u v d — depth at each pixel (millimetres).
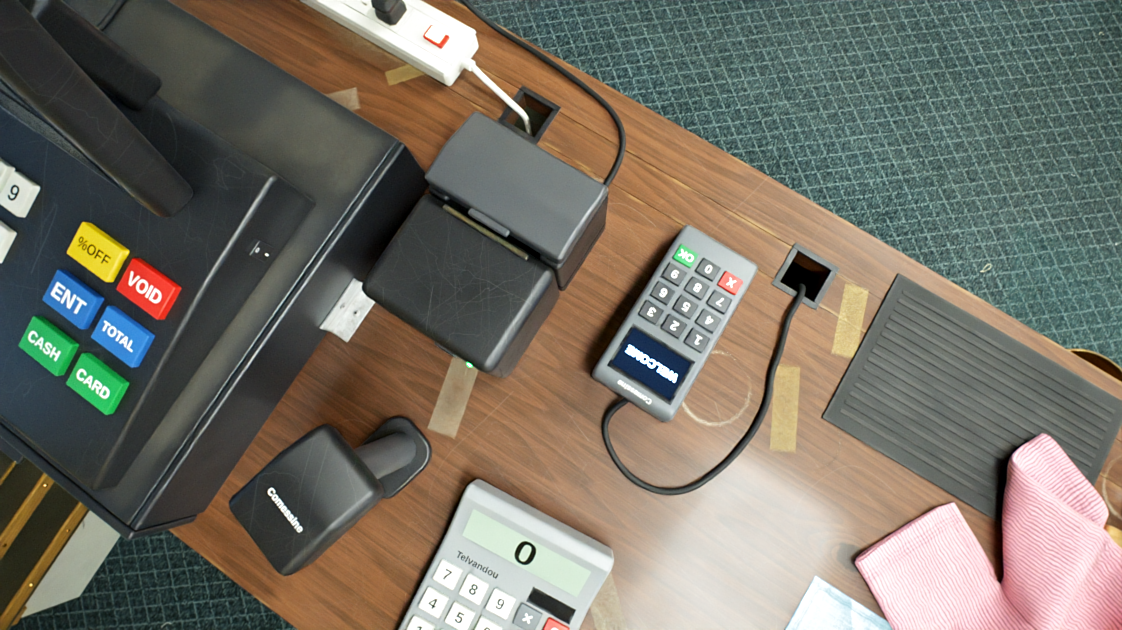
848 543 593
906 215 1616
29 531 1120
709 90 1701
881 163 1645
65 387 504
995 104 1663
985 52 1691
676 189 664
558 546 561
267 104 586
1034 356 615
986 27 1705
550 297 577
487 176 528
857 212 1623
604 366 577
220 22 724
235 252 497
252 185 490
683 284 604
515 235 528
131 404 494
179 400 538
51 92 309
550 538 562
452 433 627
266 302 551
